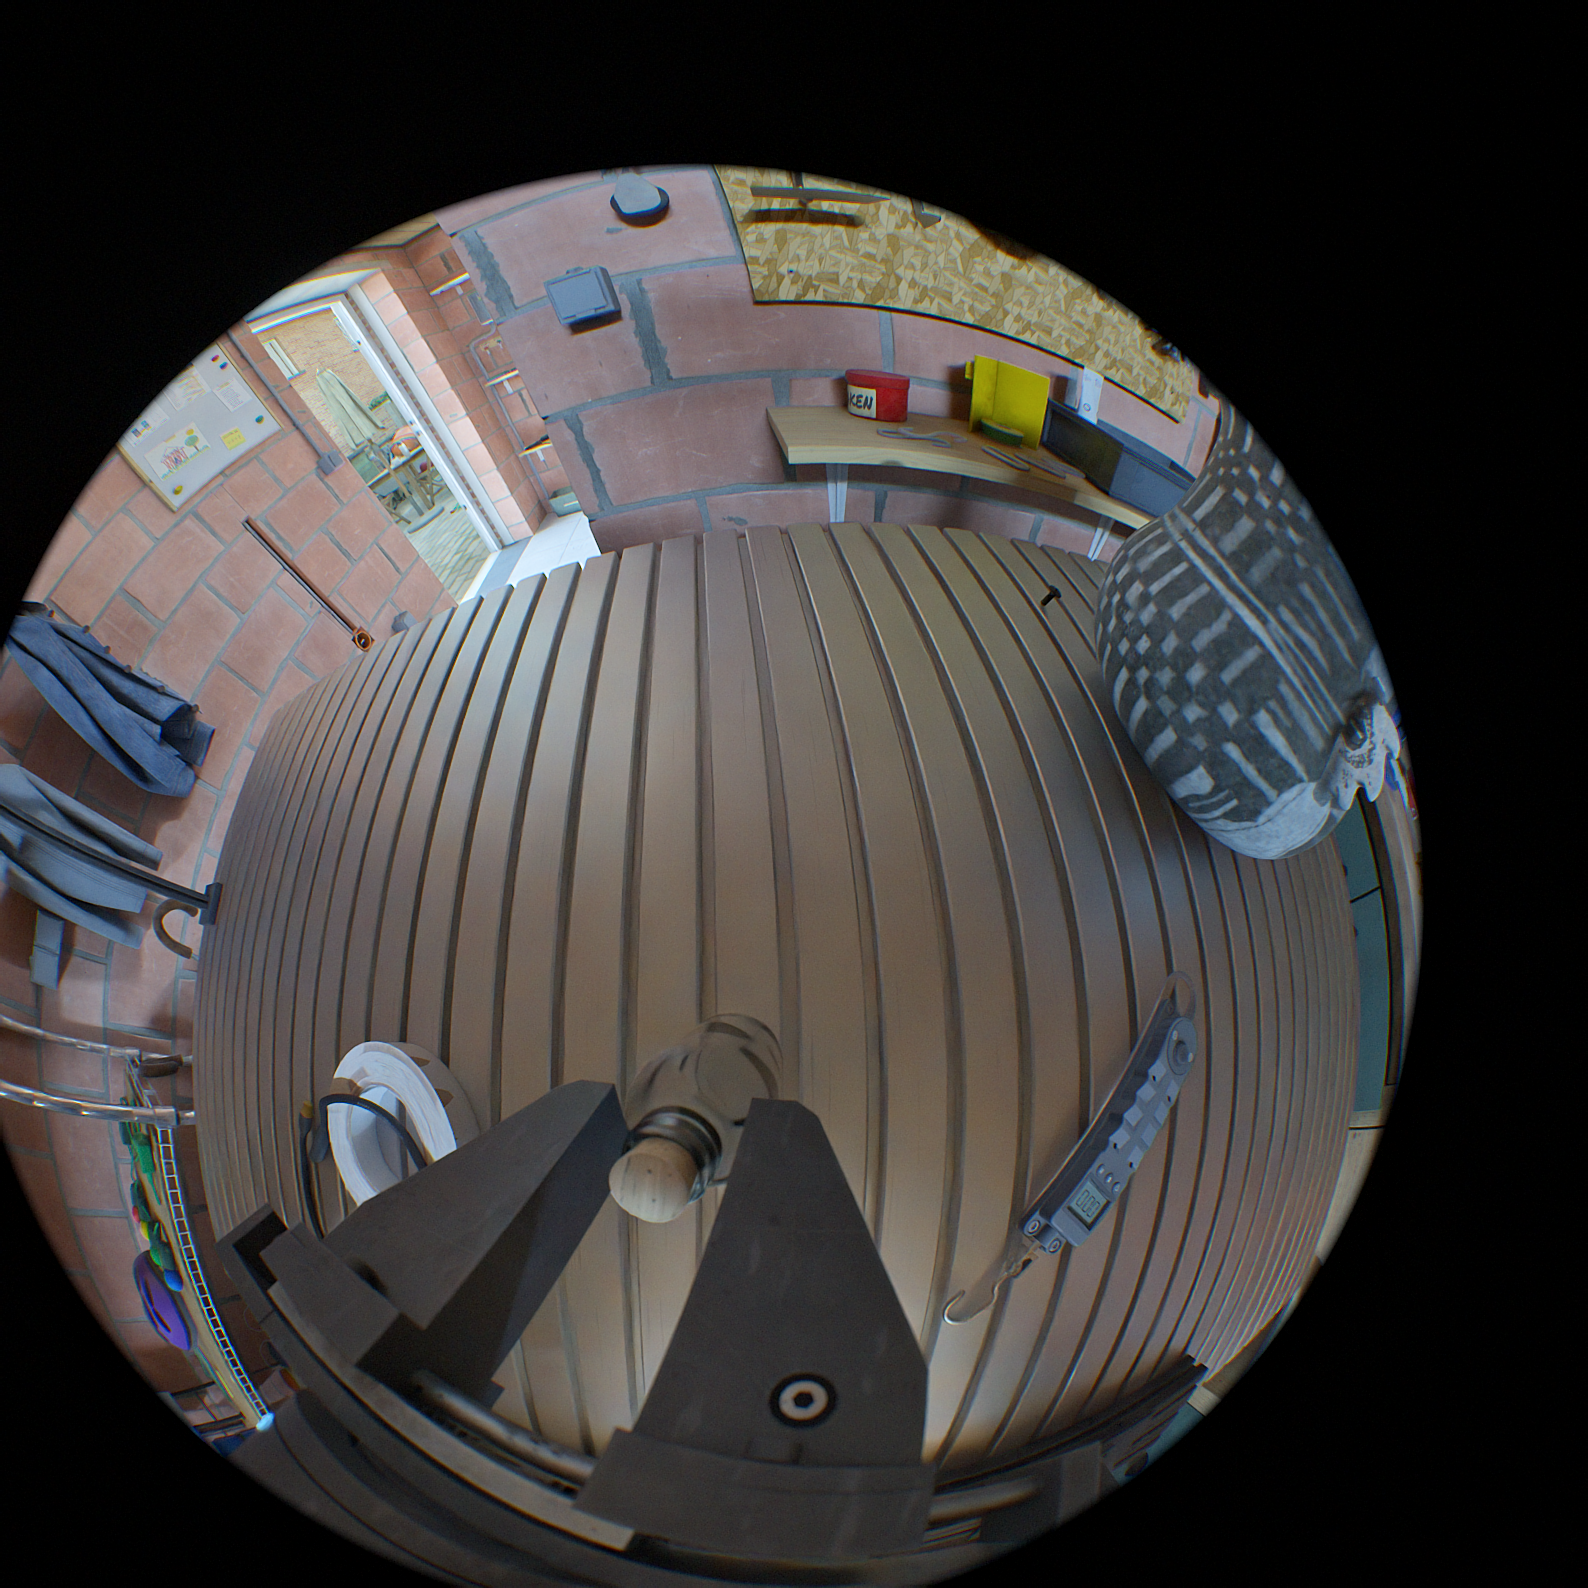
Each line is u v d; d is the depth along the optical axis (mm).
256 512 445
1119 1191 112
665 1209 65
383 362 543
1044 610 236
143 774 378
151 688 315
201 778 567
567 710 286
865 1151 174
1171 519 68
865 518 508
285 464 435
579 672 297
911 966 194
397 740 335
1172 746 128
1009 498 382
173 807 496
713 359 269
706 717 274
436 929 257
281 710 467
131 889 338
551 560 1747
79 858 138
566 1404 144
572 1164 79
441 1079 213
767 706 267
